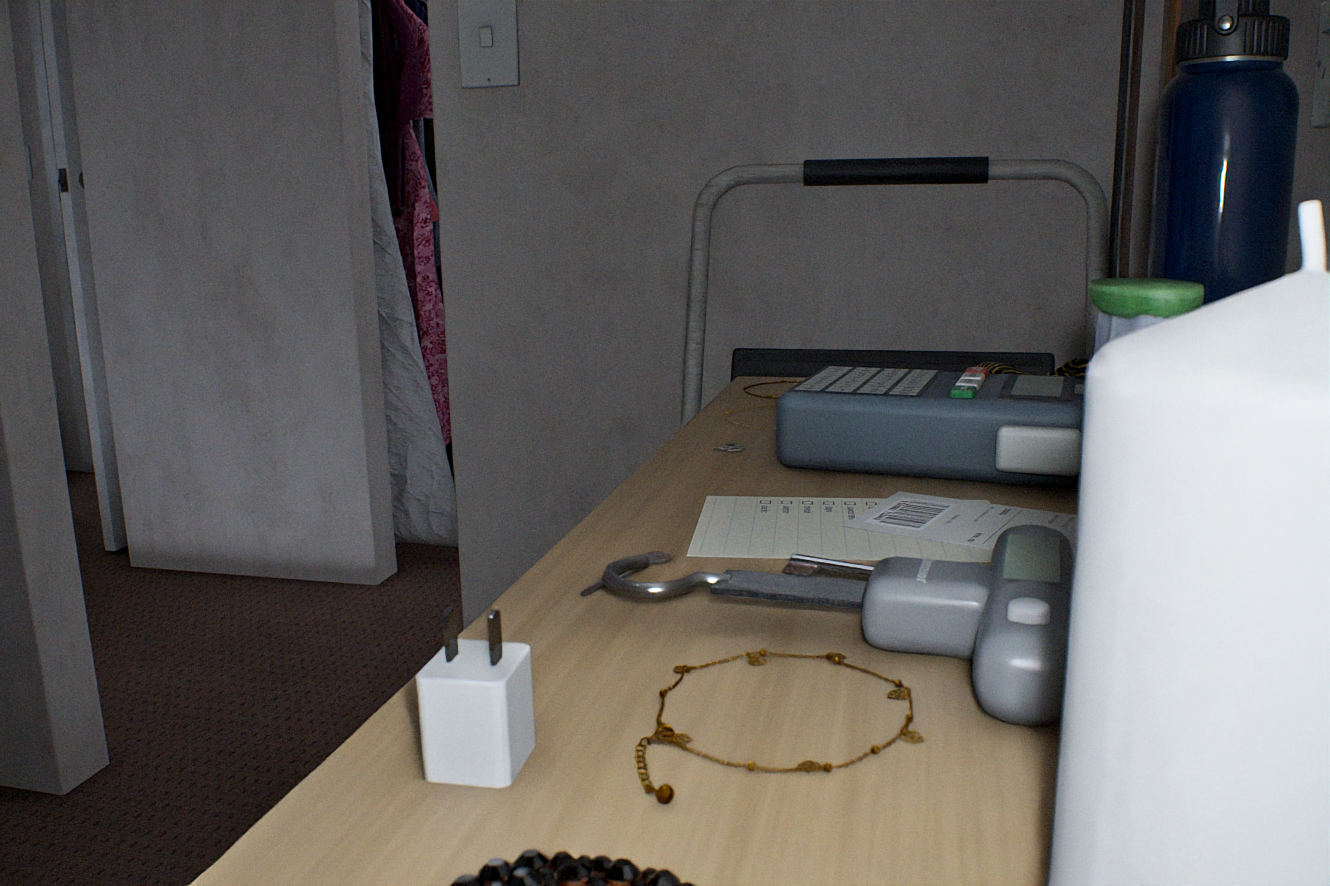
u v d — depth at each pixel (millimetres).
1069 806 196
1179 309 380
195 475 2720
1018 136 1172
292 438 2631
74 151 2719
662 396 1328
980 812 273
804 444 617
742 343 1291
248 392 2633
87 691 1752
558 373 1353
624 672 360
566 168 1295
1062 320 1202
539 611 416
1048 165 1151
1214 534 160
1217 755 165
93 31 2522
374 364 2617
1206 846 169
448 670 290
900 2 1170
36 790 1715
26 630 1645
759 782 290
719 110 1239
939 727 318
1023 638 310
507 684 286
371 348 2600
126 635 2362
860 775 292
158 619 2455
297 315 2557
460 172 1326
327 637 2342
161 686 2104
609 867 244
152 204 2584
